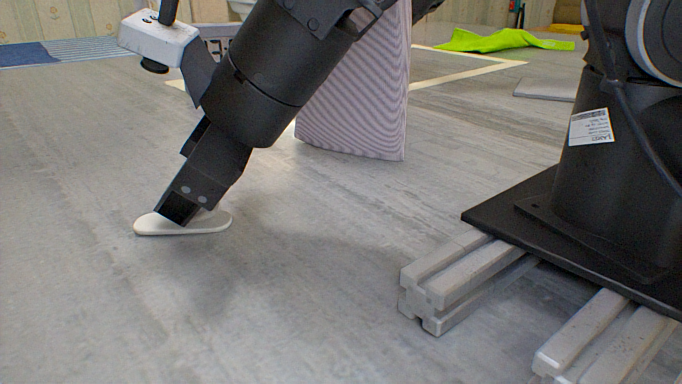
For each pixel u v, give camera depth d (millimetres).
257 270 298
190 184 243
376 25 403
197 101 285
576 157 260
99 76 804
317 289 281
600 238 258
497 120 582
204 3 1459
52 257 311
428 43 1135
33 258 310
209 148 257
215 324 253
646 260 239
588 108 248
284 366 227
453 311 246
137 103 650
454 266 260
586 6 188
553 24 1926
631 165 236
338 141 477
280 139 518
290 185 412
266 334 247
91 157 470
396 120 439
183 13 1445
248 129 277
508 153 481
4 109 623
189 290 280
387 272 296
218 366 227
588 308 221
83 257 311
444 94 696
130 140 515
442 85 747
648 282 227
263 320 256
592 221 259
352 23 279
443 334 247
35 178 424
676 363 229
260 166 450
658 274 228
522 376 222
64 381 219
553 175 344
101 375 222
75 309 264
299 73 258
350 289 281
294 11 231
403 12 394
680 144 214
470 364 228
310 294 276
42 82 763
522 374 223
